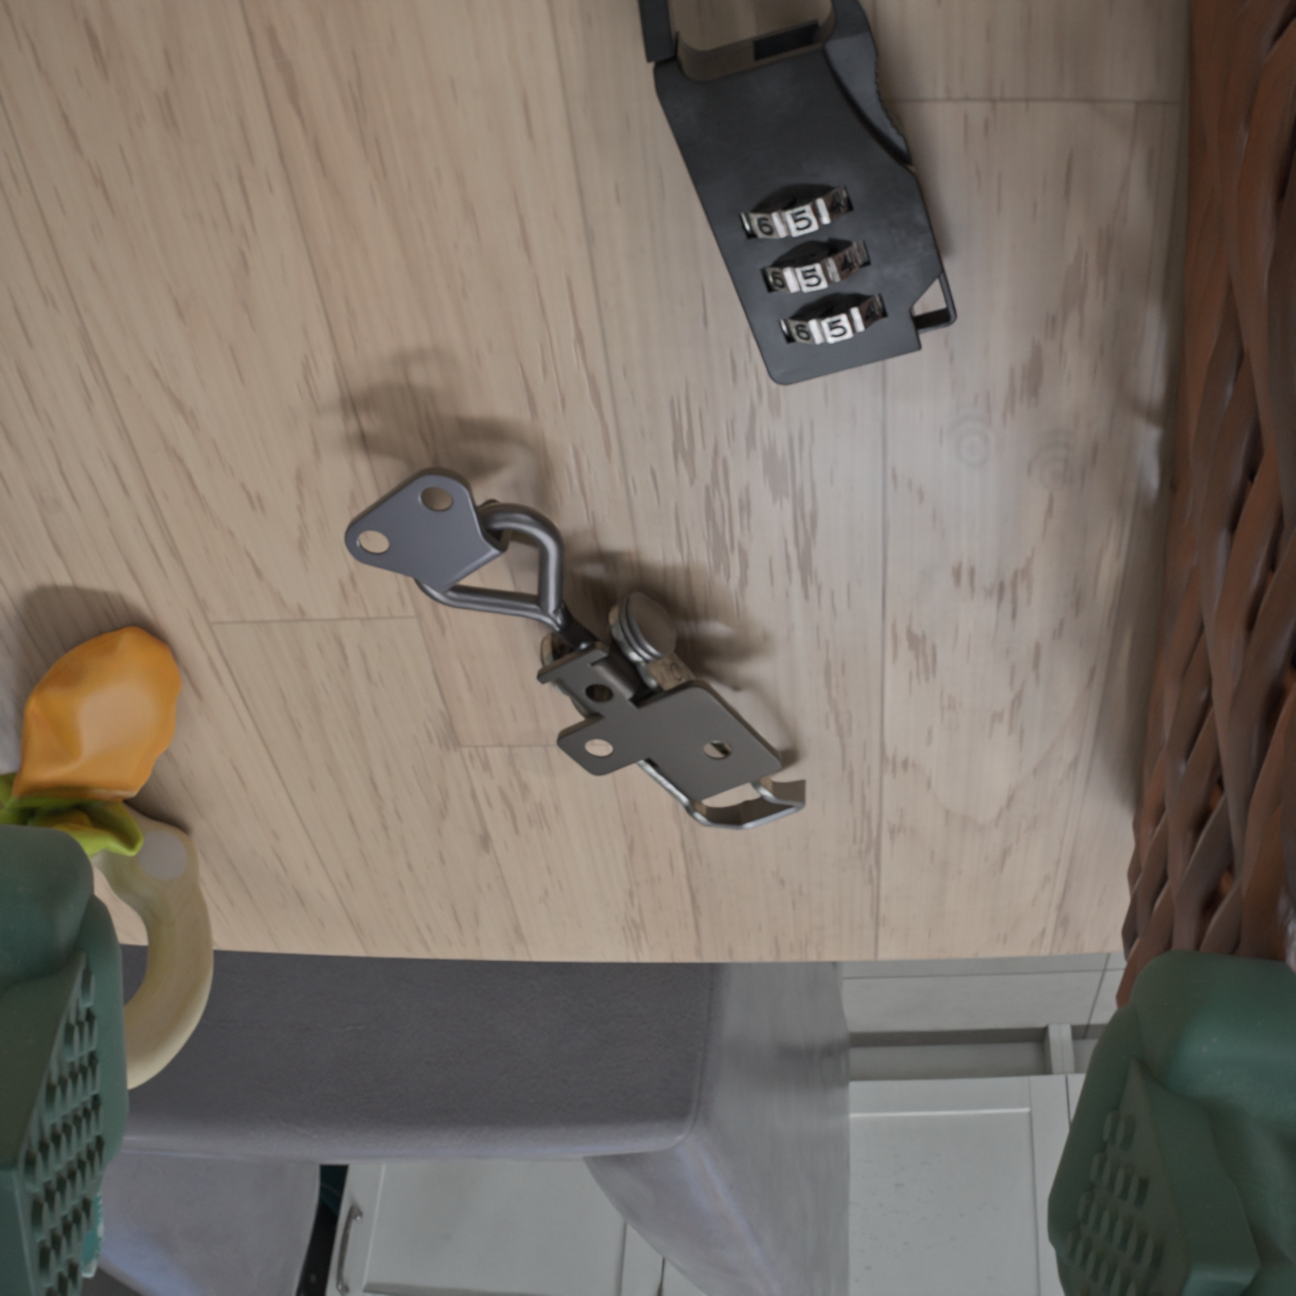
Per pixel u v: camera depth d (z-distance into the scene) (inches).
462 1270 76.69
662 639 9.62
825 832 11.73
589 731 9.97
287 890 13.02
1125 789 11.09
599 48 6.99
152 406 8.91
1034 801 11.27
